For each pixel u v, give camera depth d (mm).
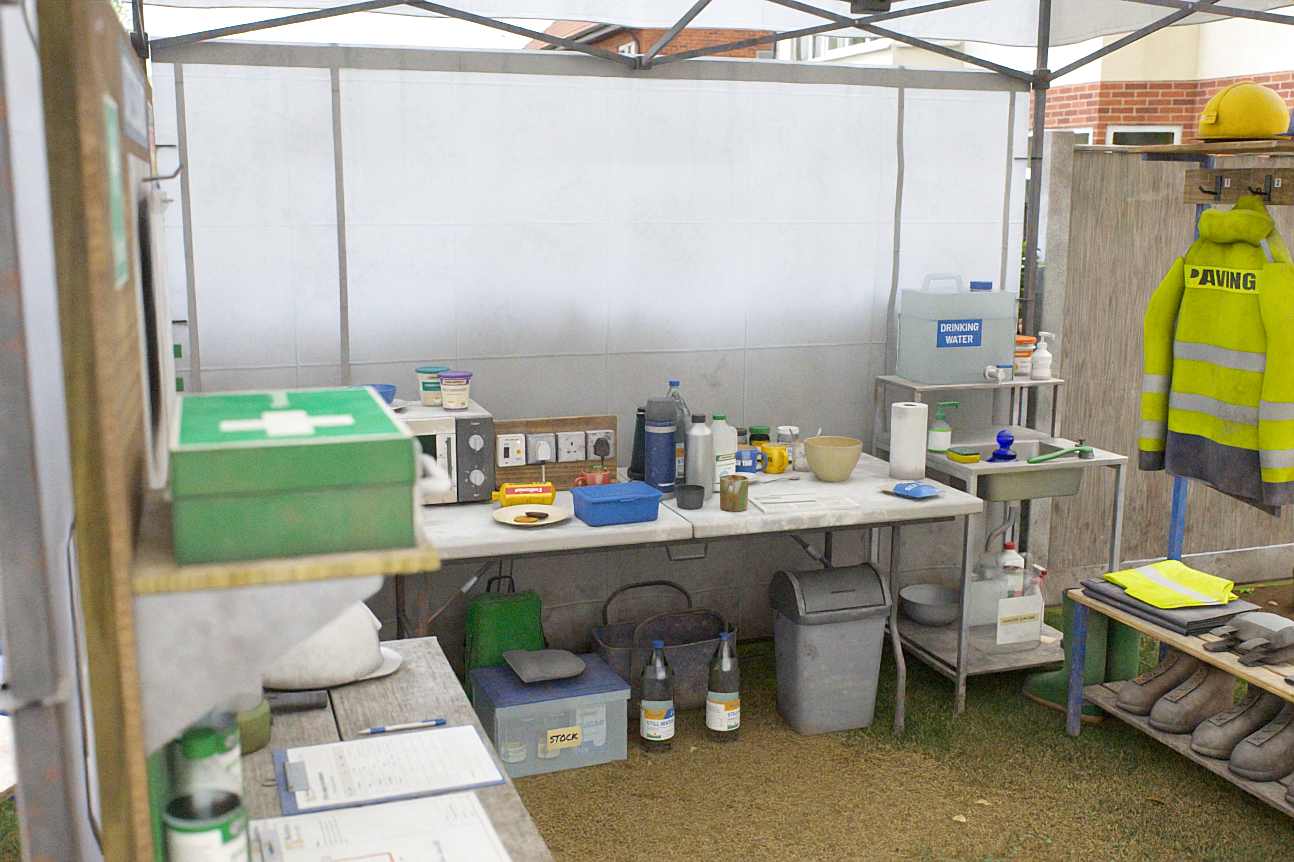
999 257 4597
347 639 2284
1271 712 3434
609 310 4175
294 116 3754
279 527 1082
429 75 3848
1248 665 3234
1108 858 3179
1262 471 3351
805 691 3879
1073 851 3211
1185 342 3592
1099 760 3743
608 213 4101
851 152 4351
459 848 1721
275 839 1720
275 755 2007
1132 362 5060
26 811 959
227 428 1135
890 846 3242
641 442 3993
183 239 3706
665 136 4131
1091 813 3410
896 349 4562
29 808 959
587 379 4202
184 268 3720
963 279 4571
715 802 3476
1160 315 3659
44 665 945
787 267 4356
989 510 4774
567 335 4162
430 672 2368
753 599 4555
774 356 4408
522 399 4141
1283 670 3220
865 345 4534
